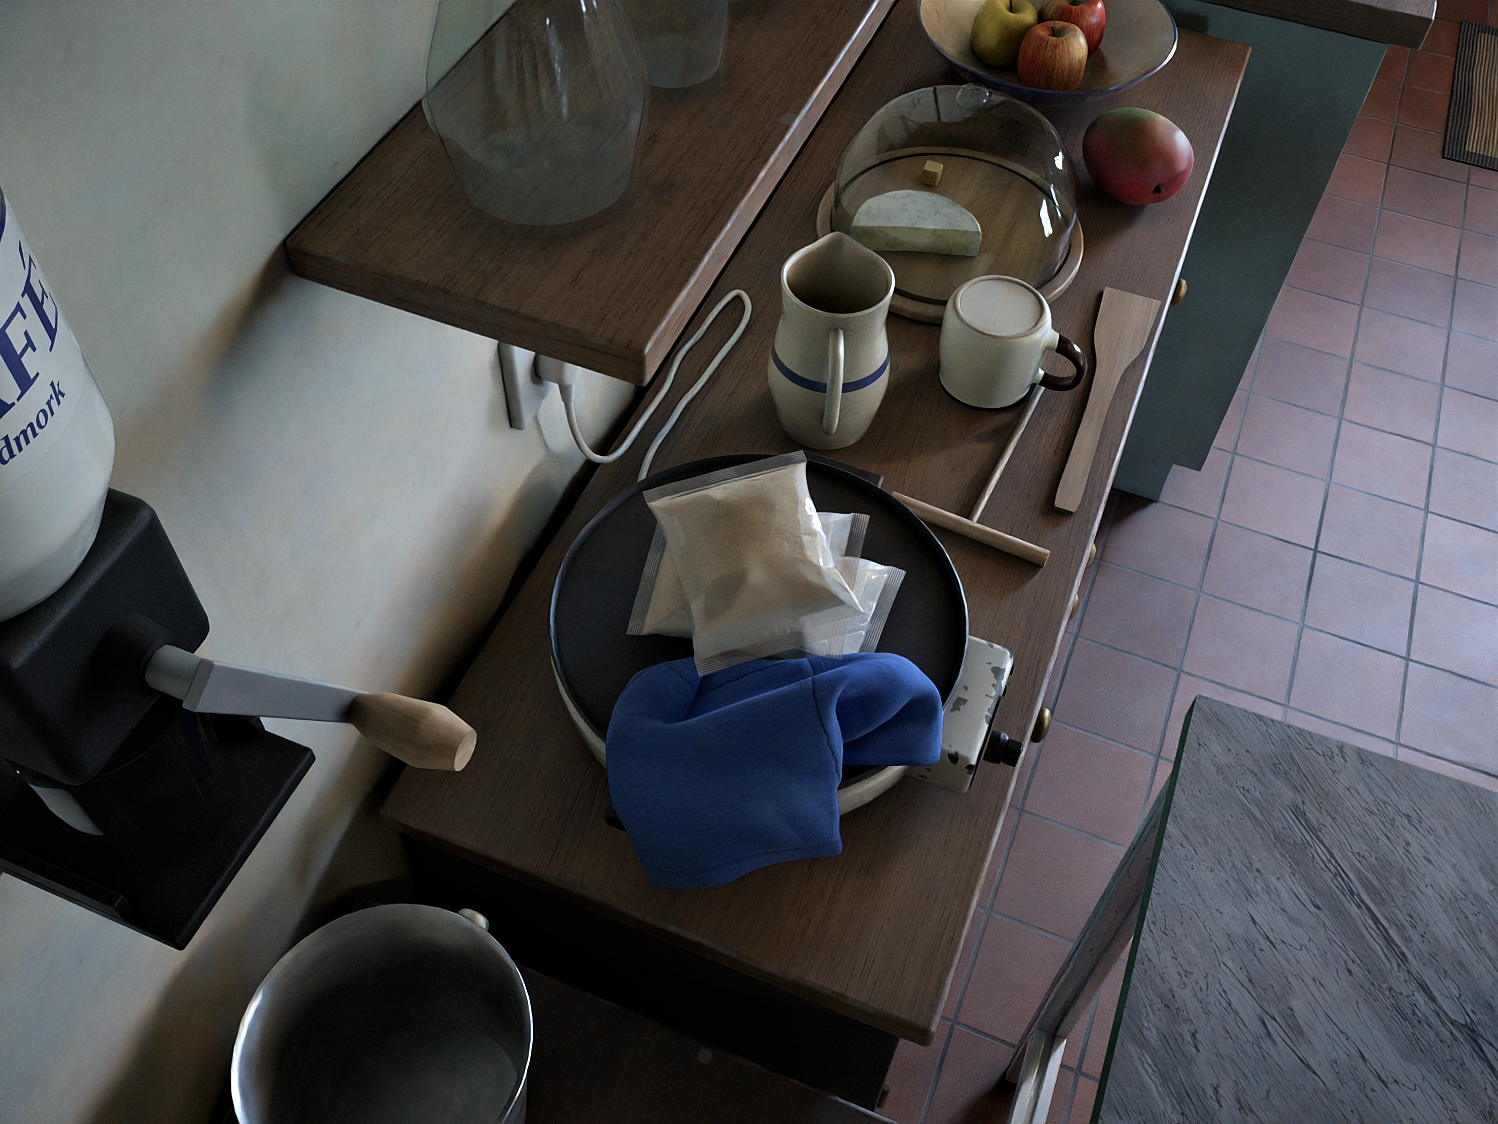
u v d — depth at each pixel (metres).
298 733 0.855
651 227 0.691
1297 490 2.336
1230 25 1.665
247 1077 0.775
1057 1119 1.682
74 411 0.398
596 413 1.173
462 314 0.663
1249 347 2.002
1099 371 1.258
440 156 0.721
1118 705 2.056
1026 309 1.185
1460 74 3.134
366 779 0.972
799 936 0.921
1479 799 1.010
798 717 0.880
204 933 0.825
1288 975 0.922
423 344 0.847
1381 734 2.040
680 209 0.700
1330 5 1.603
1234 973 0.922
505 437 1.009
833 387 1.061
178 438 0.650
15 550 0.392
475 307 0.656
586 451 1.087
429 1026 0.931
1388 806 1.004
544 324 0.646
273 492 0.742
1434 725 2.052
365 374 0.793
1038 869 1.887
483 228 0.686
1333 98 1.683
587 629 0.983
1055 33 1.488
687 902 0.933
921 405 1.233
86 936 0.710
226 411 0.679
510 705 1.025
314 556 0.805
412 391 0.853
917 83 1.546
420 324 0.835
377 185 0.704
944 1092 1.698
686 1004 1.086
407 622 0.953
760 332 1.285
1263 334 2.576
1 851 0.562
